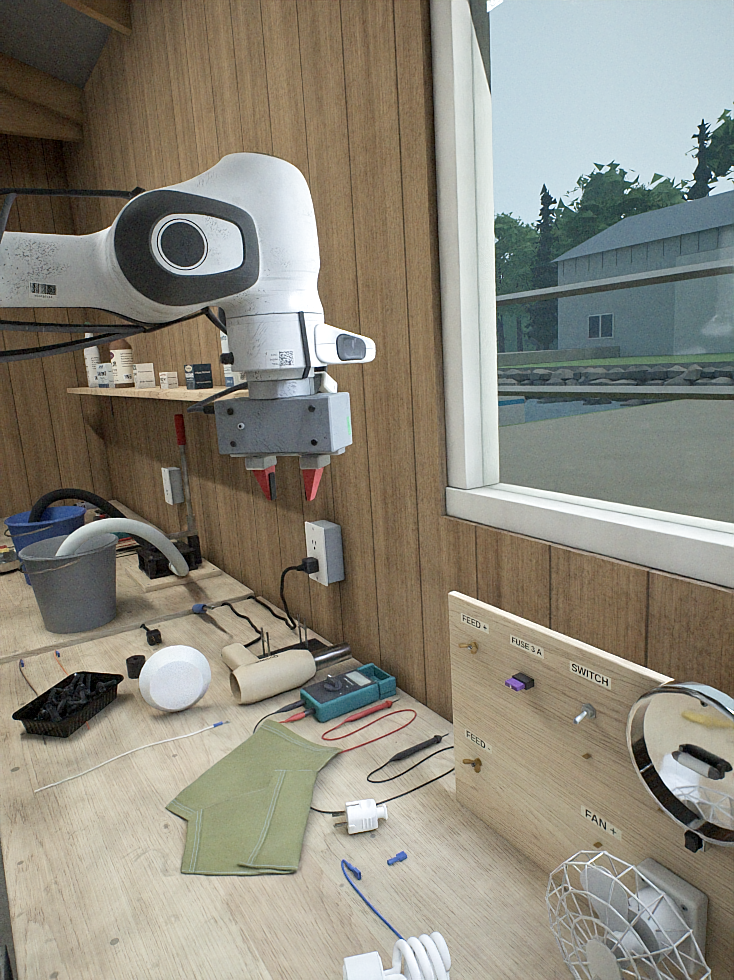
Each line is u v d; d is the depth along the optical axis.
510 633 0.739
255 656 1.248
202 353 1.804
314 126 1.138
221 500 1.868
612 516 0.778
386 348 1.063
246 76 1.321
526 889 0.733
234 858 0.802
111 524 1.523
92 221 2.651
